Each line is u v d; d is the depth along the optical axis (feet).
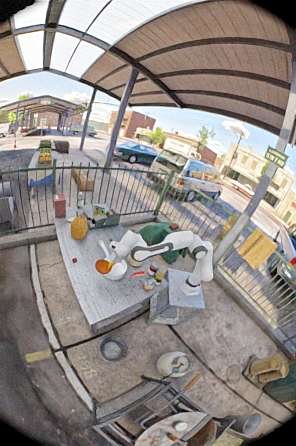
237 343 4.257
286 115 2.899
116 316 4.054
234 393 1.871
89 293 2.892
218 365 3.327
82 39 4.475
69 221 4.666
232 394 1.851
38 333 2.934
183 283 4.108
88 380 2.263
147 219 10.753
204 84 9.626
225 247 7.114
